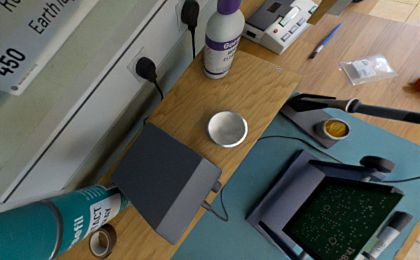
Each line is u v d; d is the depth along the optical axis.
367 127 0.333
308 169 0.328
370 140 0.327
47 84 0.181
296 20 0.395
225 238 0.350
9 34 0.128
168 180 0.173
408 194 0.292
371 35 0.377
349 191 0.238
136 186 0.186
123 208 0.241
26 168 0.190
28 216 0.117
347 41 0.388
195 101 0.287
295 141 0.362
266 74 0.265
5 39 0.128
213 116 0.243
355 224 0.201
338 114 0.353
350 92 0.359
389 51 0.359
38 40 0.146
